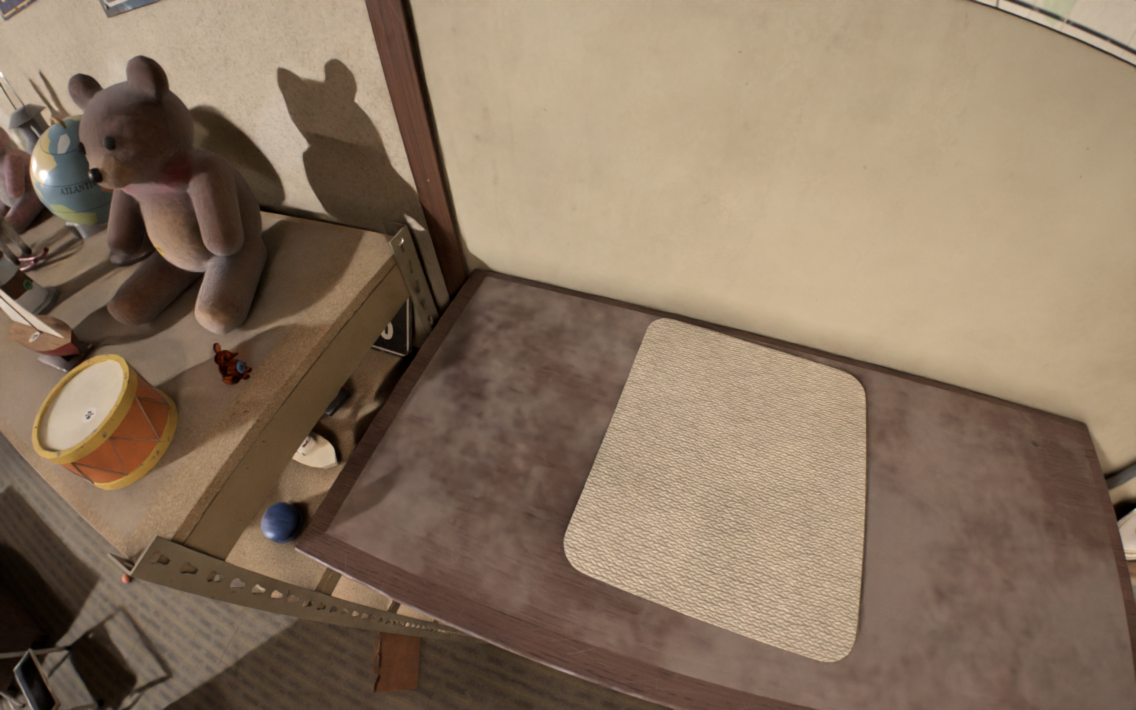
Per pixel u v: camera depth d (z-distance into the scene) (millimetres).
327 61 427
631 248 503
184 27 431
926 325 437
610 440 442
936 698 282
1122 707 239
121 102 315
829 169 356
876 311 449
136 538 306
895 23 254
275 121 517
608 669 318
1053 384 421
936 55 257
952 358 455
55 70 552
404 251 549
